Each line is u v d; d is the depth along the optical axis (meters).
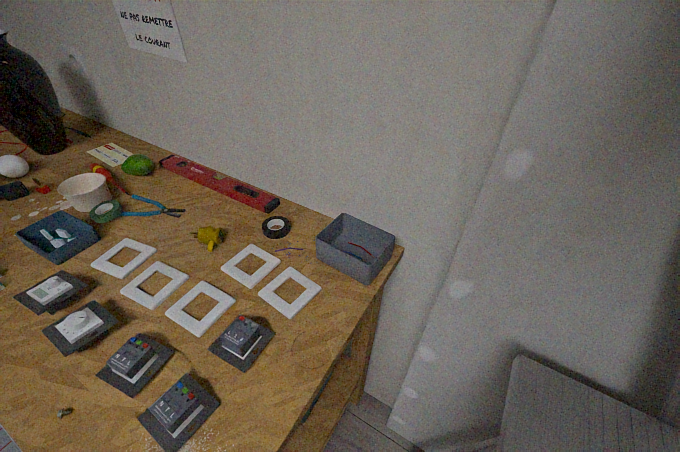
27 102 0.799
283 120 0.649
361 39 0.474
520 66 0.393
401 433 1.126
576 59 0.310
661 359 0.446
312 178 0.704
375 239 0.647
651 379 0.473
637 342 0.450
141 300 0.547
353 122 0.565
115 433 0.405
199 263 0.623
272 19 0.531
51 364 0.469
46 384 0.448
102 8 0.743
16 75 0.764
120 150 0.948
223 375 0.463
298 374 0.466
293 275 0.598
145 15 0.680
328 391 0.989
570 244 0.419
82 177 0.755
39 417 0.417
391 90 0.495
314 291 0.571
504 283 0.511
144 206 0.753
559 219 0.407
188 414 0.405
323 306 0.556
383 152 0.568
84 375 0.458
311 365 0.477
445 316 0.634
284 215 0.741
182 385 0.416
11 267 0.604
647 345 0.445
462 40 0.408
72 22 0.838
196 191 0.804
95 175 0.759
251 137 0.732
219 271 0.609
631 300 0.420
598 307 0.450
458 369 0.717
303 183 0.730
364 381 1.135
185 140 0.884
